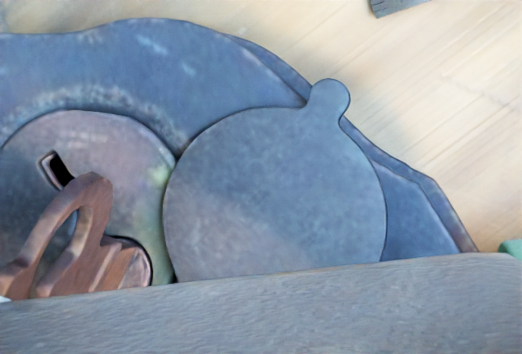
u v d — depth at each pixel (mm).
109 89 174
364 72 189
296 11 191
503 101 185
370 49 189
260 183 165
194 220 167
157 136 172
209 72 171
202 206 167
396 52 188
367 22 189
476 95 186
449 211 185
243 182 166
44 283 147
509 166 185
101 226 153
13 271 134
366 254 163
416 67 188
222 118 171
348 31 190
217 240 167
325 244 164
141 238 171
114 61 174
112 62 174
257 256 166
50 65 176
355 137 188
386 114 189
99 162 172
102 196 148
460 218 187
